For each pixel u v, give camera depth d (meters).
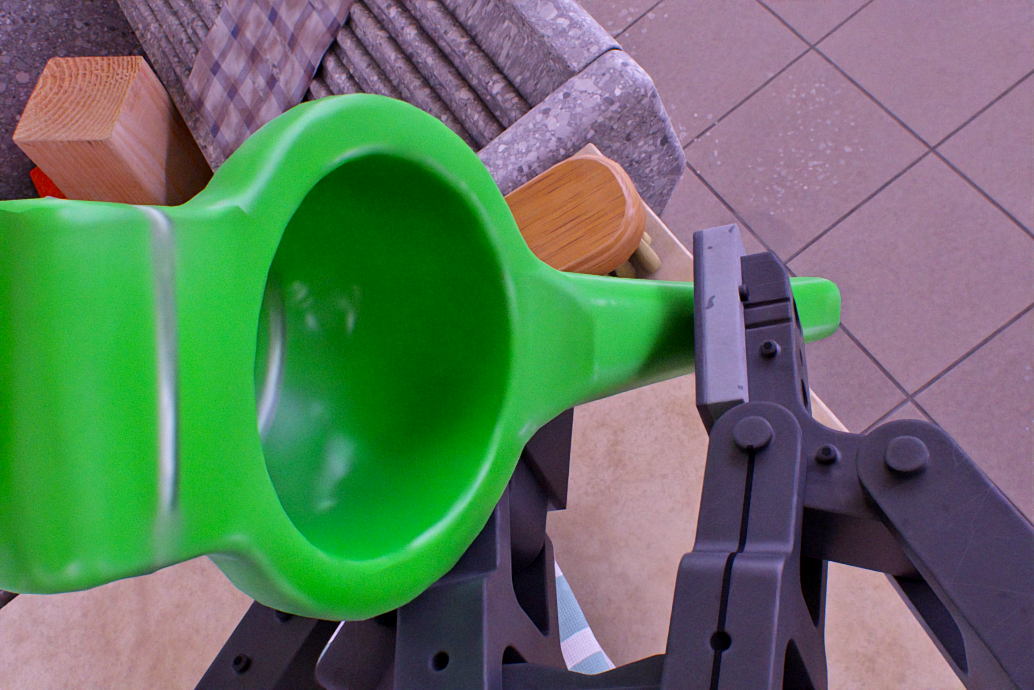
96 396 0.084
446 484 0.138
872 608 0.385
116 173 0.837
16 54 1.013
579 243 0.441
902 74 1.453
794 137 1.477
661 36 1.631
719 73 1.565
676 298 0.167
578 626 0.394
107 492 0.085
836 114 1.467
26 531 0.083
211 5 0.834
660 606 0.414
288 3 0.752
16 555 0.083
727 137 1.518
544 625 0.150
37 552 0.083
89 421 0.084
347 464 0.142
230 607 0.487
